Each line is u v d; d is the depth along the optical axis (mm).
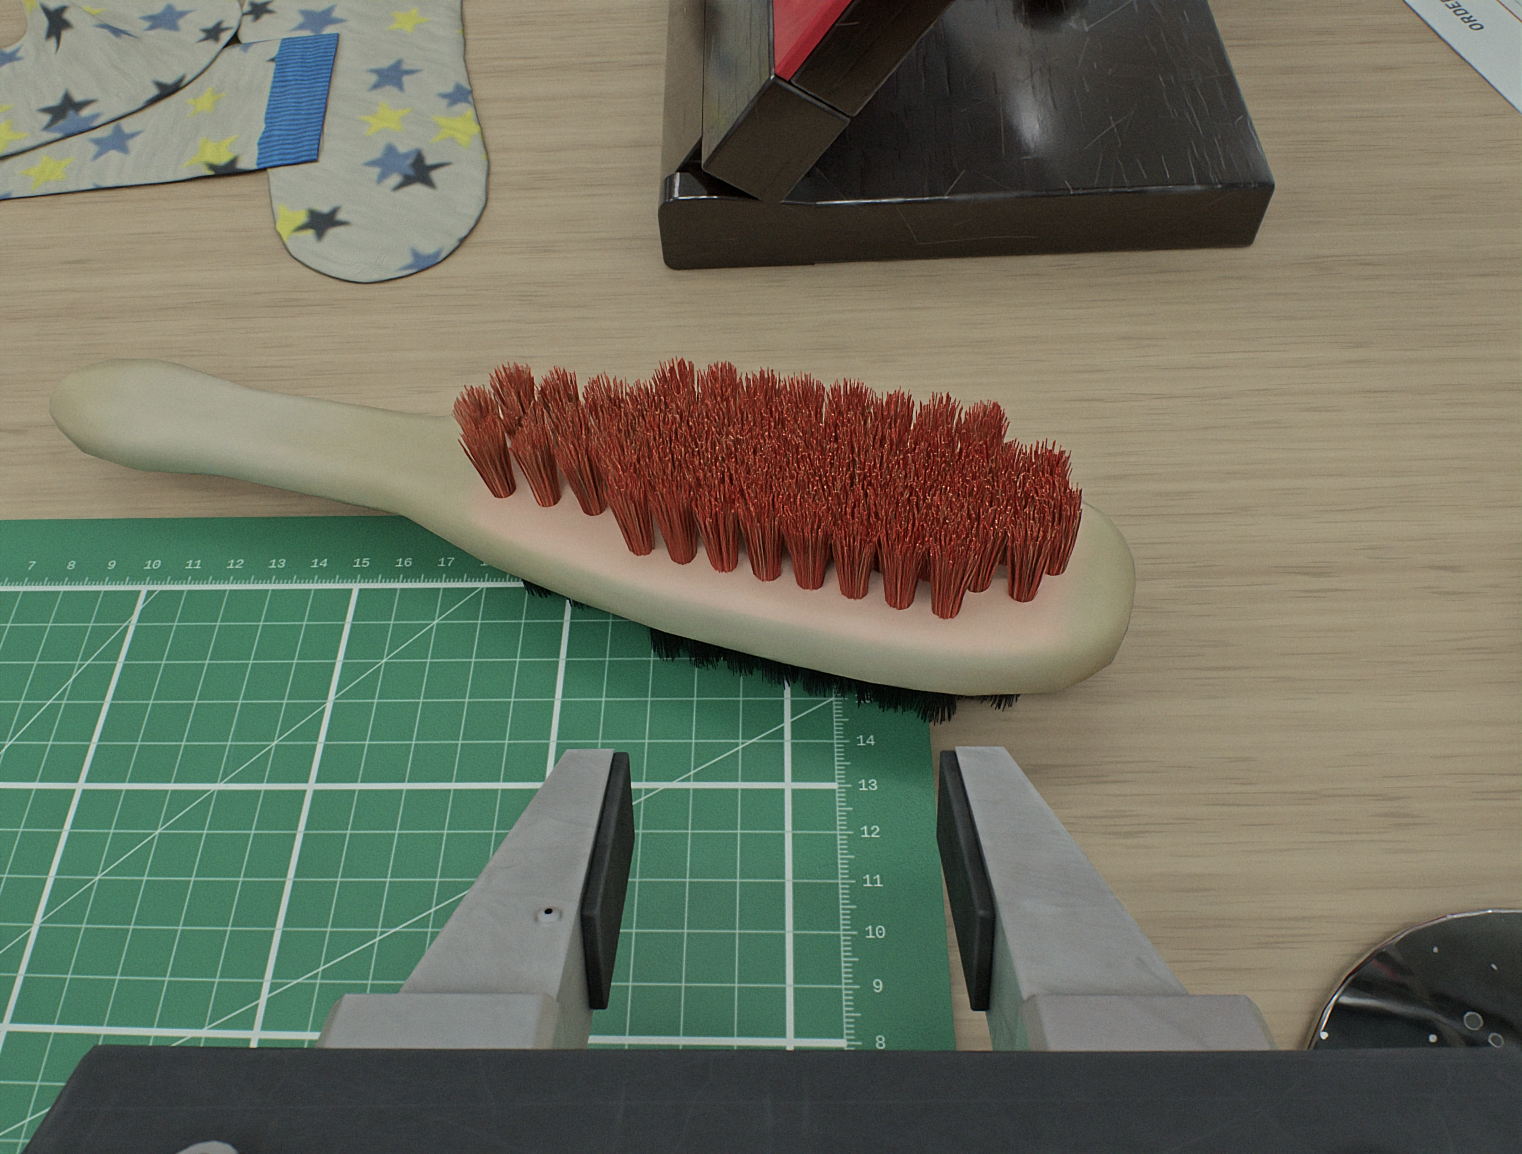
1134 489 291
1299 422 300
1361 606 271
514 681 269
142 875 249
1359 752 252
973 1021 227
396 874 246
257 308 340
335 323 335
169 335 336
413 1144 91
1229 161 320
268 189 367
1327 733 255
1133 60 345
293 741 263
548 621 277
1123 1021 113
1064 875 138
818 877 241
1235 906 236
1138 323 320
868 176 324
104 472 310
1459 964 222
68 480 309
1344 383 305
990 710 261
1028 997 120
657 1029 227
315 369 326
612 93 384
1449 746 252
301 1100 95
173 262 352
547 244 348
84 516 303
